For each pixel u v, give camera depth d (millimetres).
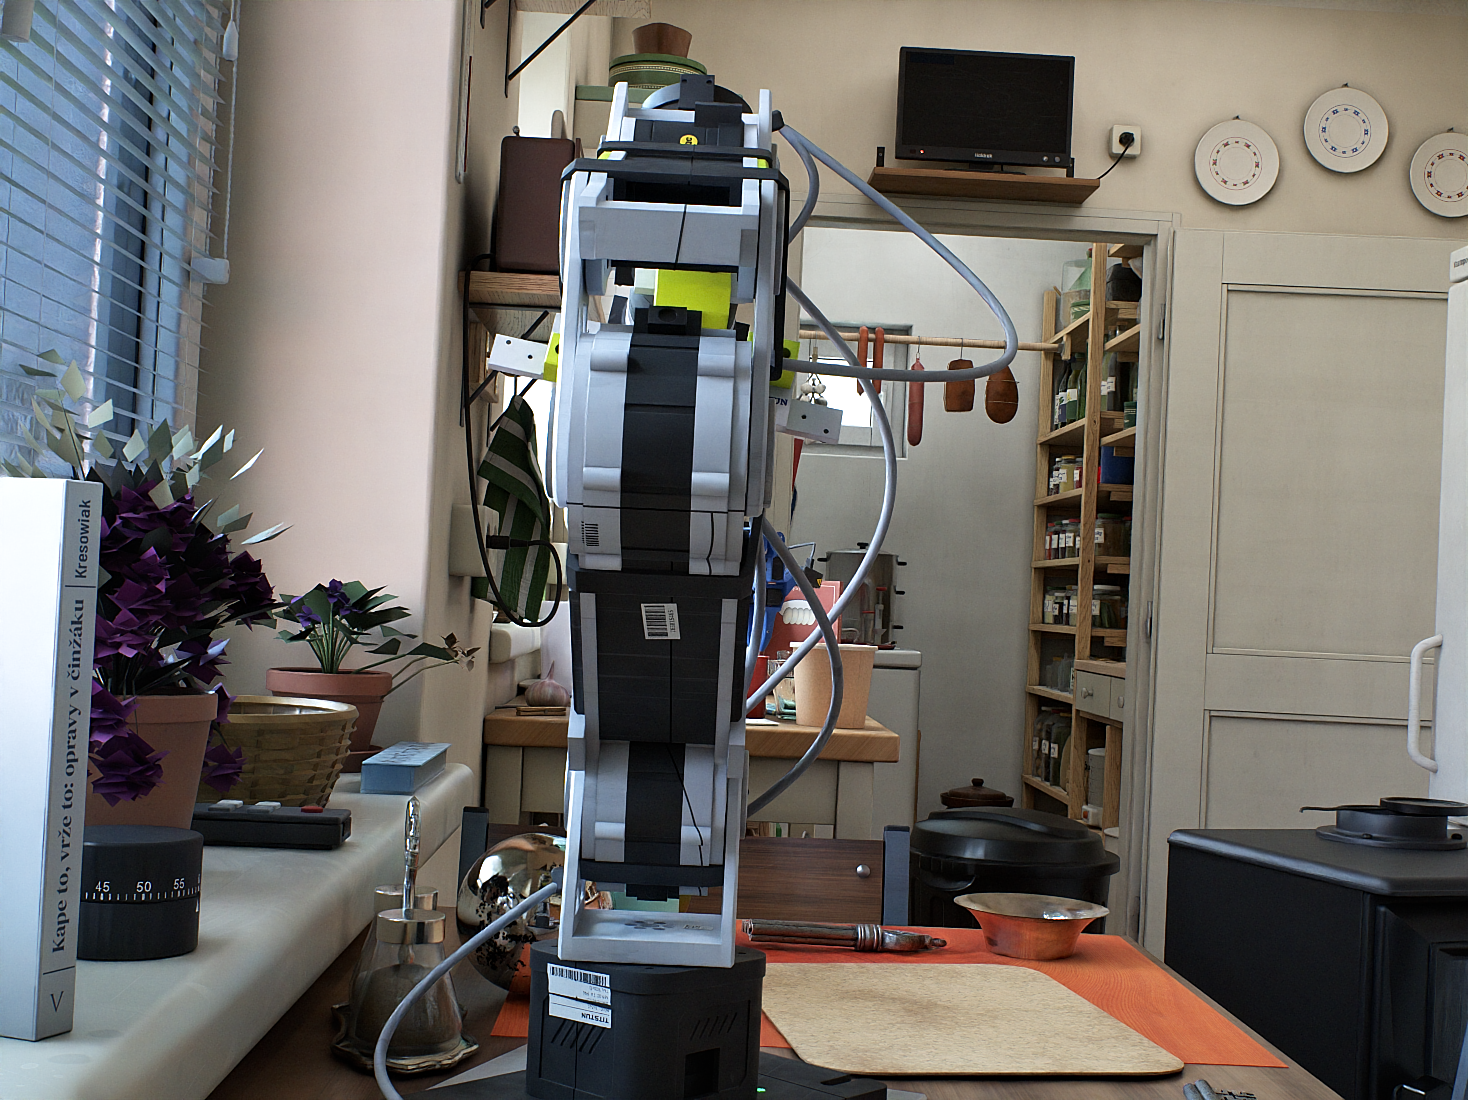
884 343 7142
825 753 2393
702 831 832
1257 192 4852
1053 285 7070
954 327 7053
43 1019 672
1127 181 4861
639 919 875
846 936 1373
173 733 1030
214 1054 782
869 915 1555
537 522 2190
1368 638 4751
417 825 1029
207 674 1164
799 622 3227
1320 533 4762
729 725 820
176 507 1028
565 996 833
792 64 4837
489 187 2150
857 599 6678
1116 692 5382
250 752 1257
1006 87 4723
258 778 1269
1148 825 4768
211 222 1792
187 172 1610
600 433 661
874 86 4843
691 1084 837
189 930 838
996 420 6591
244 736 1254
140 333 1664
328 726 1308
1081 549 5951
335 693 1632
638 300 971
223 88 1795
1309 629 4757
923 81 4716
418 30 1802
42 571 676
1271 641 4759
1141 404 4908
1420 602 4749
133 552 1010
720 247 662
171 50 1514
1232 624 4764
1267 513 4768
